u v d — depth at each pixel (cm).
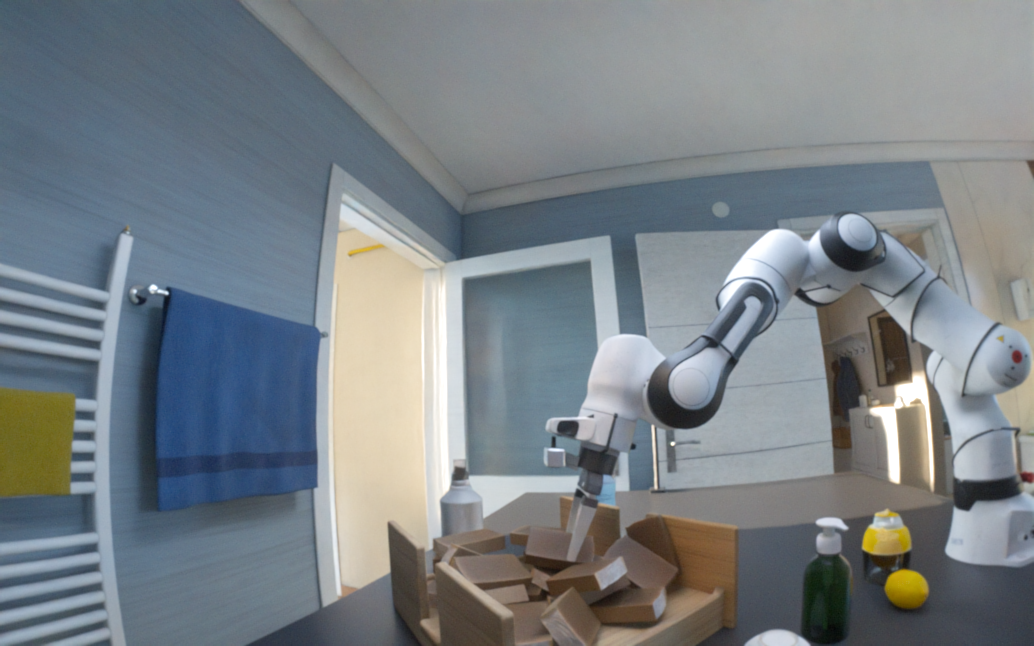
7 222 44.3
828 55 127.8
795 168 198.8
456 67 145.4
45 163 50.3
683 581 54.4
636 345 61.7
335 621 53.3
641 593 47.2
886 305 60.5
